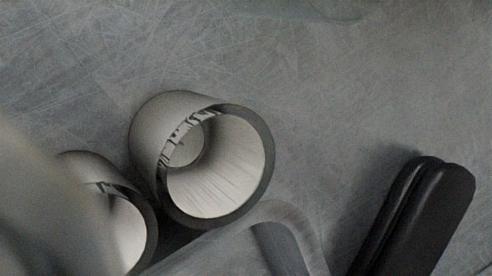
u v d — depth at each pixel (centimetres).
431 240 26.6
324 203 29.4
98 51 26.3
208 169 25.1
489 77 27.4
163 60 26.5
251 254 30.0
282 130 27.9
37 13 25.7
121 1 25.6
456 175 25.4
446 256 31.4
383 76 27.2
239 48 26.4
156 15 25.8
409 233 26.6
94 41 26.1
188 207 21.7
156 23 26.0
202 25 26.0
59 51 26.2
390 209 28.6
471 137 28.6
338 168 28.7
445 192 25.7
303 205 29.3
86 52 26.3
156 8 25.7
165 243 26.3
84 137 27.5
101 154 27.8
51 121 27.2
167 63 26.6
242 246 29.8
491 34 26.6
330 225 29.9
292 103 27.4
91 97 26.9
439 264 31.5
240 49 26.4
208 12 25.9
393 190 28.8
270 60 26.7
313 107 27.5
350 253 30.7
